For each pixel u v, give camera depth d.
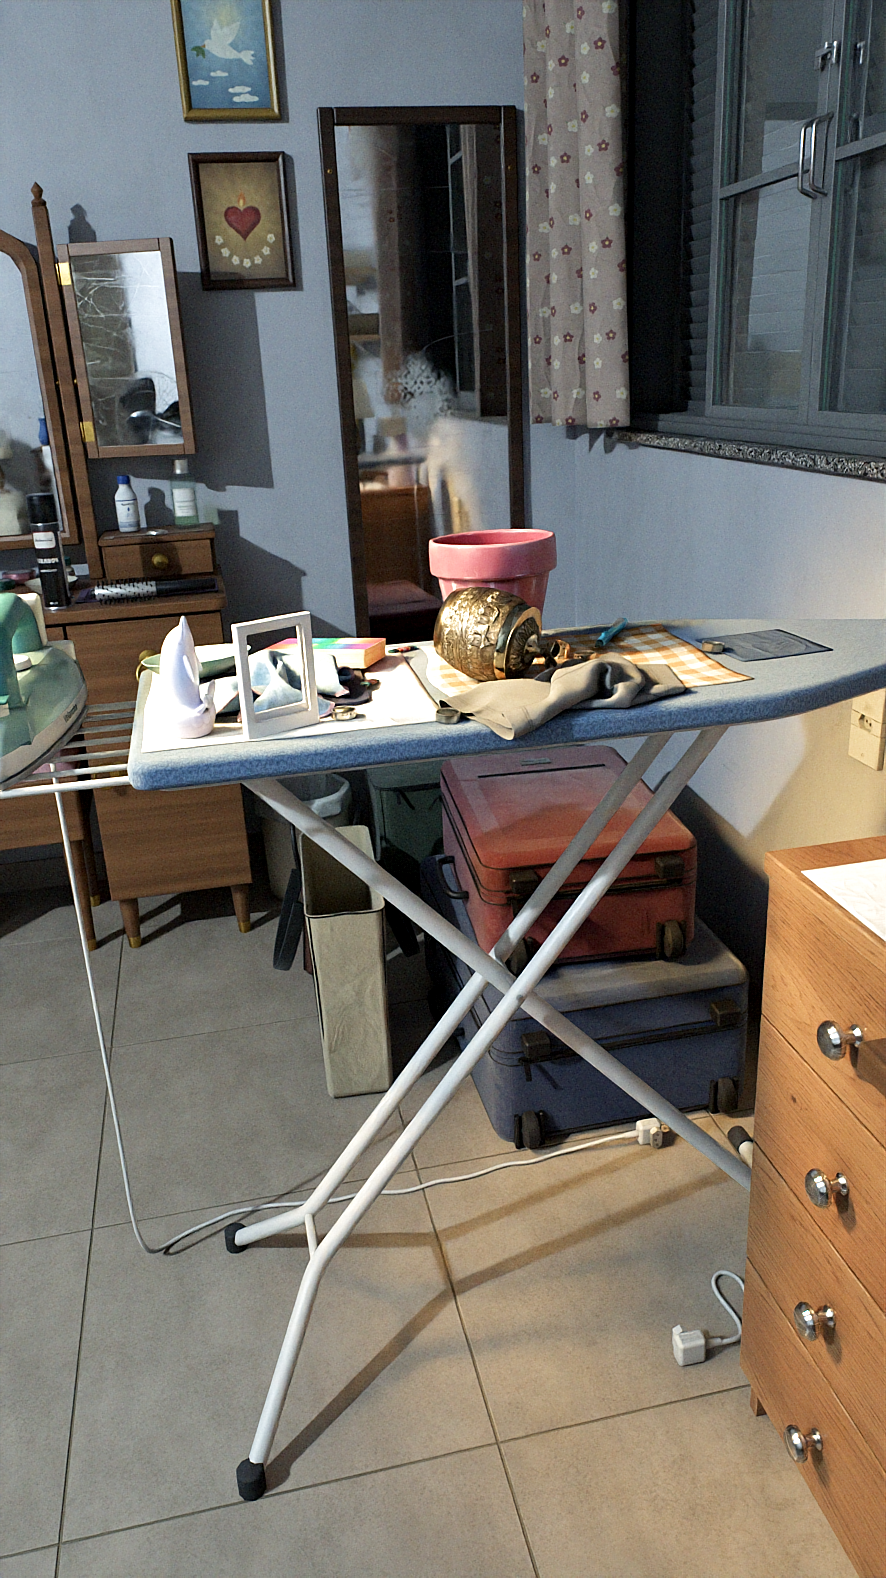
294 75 2.329
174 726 1.022
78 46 2.235
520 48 2.399
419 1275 1.549
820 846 1.080
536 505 2.742
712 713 1.069
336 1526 1.219
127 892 2.384
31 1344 1.470
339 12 2.308
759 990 2.055
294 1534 1.213
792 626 1.332
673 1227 1.610
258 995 2.265
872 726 1.607
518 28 2.386
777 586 1.831
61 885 2.806
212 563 2.434
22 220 2.315
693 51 2.133
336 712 1.055
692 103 2.184
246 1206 1.694
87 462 2.497
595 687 1.055
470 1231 1.622
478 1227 1.629
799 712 1.101
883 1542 1.016
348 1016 1.872
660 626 1.358
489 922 1.761
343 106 2.367
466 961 1.304
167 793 2.329
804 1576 1.146
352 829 2.132
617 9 1.971
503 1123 1.781
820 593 1.705
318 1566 1.179
